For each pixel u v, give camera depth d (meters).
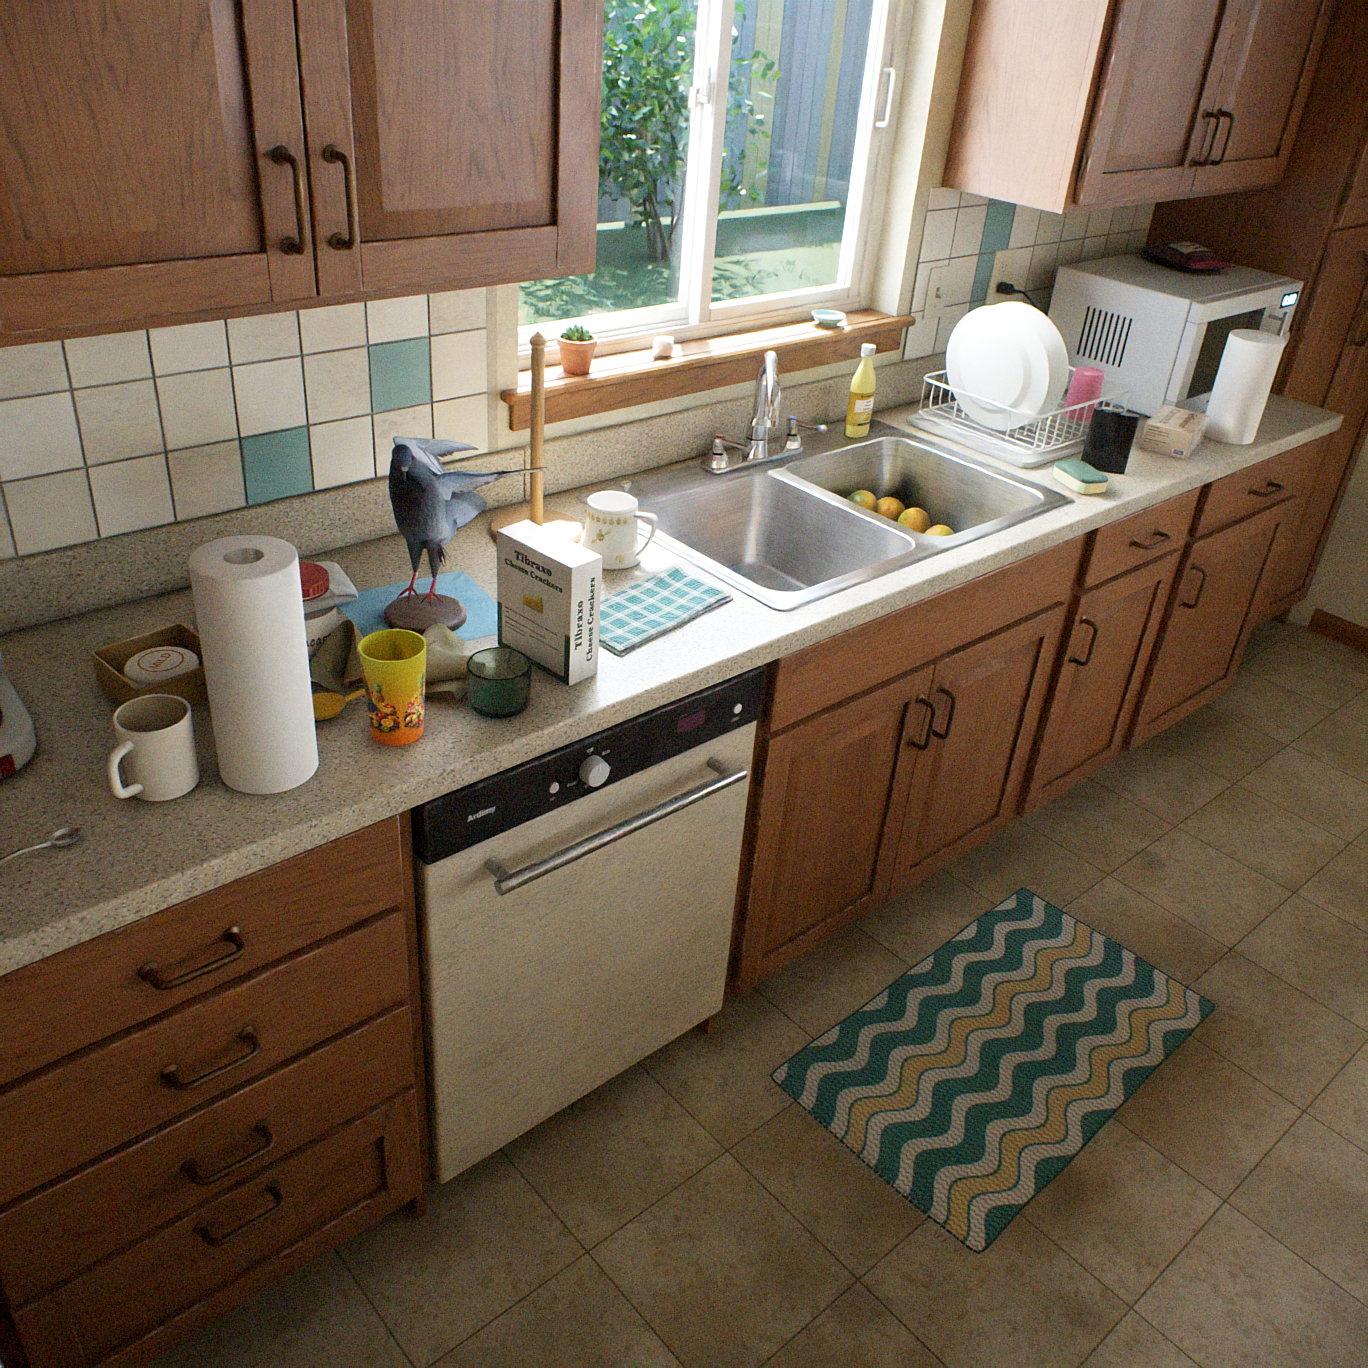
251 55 1.285
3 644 1.656
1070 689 2.704
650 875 1.925
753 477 2.383
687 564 2.021
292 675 1.366
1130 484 2.487
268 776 1.406
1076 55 2.303
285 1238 1.717
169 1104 1.460
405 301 1.881
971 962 2.566
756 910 2.189
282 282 1.411
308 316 1.787
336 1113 1.668
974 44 2.452
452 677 1.635
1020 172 2.459
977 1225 2.033
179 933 1.362
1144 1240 2.036
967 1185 2.098
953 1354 1.846
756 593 1.940
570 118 1.570
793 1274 1.938
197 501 1.795
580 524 2.095
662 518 2.262
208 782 1.431
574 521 2.100
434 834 1.559
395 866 1.541
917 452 2.601
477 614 1.821
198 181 1.306
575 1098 2.059
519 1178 2.051
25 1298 1.440
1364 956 2.677
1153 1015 2.473
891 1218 2.037
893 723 2.234
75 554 1.695
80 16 1.171
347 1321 1.822
